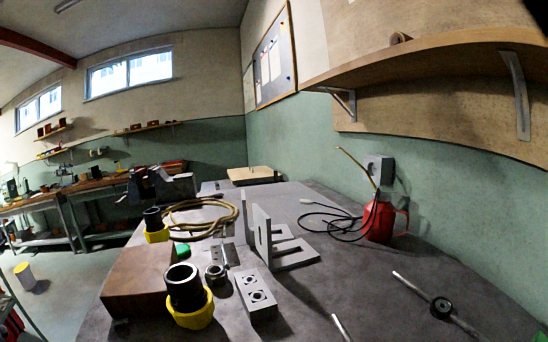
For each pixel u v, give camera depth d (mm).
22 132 1635
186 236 520
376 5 322
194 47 2140
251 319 252
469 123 225
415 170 414
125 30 1548
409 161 428
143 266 310
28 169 1865
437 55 174
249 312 246
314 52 741
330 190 823
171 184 734
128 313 247
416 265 321
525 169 124
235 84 2435
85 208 2321
